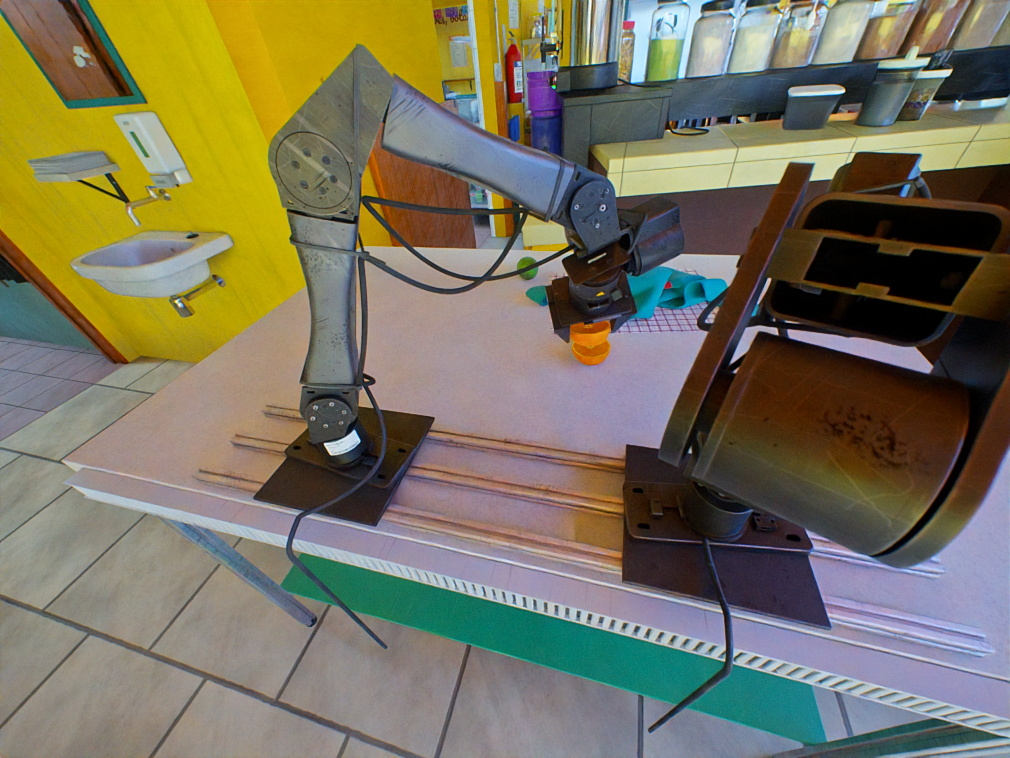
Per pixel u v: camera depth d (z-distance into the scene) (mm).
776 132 1250
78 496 1676
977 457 99
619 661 897
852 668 350
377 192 1689
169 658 1174
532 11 3679
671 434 141
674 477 481
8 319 2678
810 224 188
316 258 342
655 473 488
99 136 1494
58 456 1873
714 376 133
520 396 656
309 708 1055
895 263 213
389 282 1047
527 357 740
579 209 372
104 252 1590
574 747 956
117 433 661
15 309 2560
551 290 559
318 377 421
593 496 476
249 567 948
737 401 126
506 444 550
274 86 1202
